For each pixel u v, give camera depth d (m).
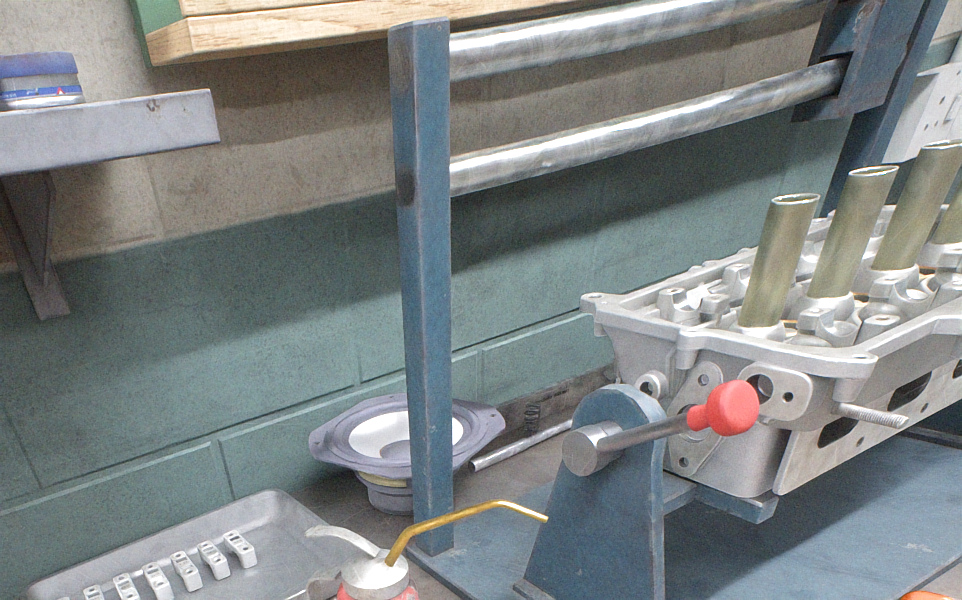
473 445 0.684
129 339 0.649
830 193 0.748
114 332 0.639
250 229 0.660
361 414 0.787
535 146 0.503
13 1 0.502
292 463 0.817
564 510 0.518
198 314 0.672
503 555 0.648
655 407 0.422
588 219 0.875
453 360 0.872
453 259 0.797
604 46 0.494
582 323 0.962
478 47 0.443
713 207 0.988
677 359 0.454
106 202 0.586
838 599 0.544
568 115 0.786
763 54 0.898
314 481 0.848
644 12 0.497
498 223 0.806
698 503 0.680
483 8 0.551
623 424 0.436
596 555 0.507
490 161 0.487
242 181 0.635
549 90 0.758
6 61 0.356
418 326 0.526
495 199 0.788
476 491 0.778
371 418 0.787
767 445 0.448
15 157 0.347
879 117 0.695
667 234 0.965
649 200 0.915
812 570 0.576
